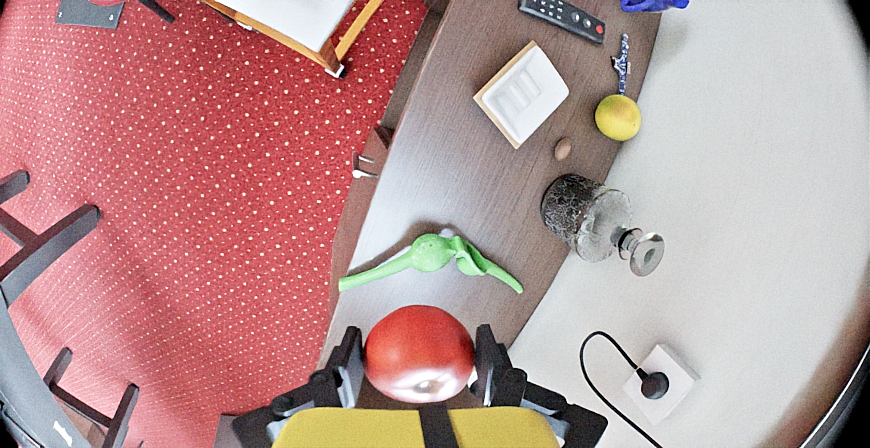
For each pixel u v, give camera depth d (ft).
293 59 2.540
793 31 0.485
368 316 1.639
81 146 2.023
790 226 0.604
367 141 2.745
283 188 2.993
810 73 0.450
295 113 2.747
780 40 0.584
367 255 1.493
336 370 0.413
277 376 3.953
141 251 2.745
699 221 1.076
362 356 0.520
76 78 1.693
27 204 1.775
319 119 2.831
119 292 2.806
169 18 1.880
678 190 1.225
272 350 3.741
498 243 1.655
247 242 3.101
